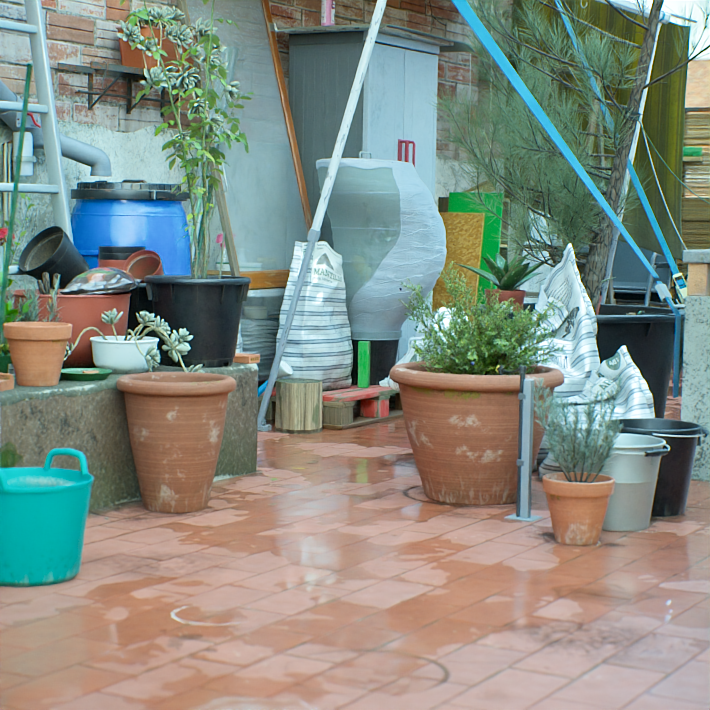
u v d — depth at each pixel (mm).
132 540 4478
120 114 6778
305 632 3528
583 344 5943
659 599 3896
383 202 7034
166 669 3222
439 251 7182
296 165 7515
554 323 6067
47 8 6340
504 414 5018
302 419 6697
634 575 4157
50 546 3897
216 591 3895
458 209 8350
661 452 4701
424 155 8088
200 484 4900
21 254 5694
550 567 4231
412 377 5056
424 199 7128
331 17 7646
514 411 5027
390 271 7176
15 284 6270
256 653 3351
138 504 5029
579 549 4470
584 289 6072
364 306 7254
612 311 6935
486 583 4032
